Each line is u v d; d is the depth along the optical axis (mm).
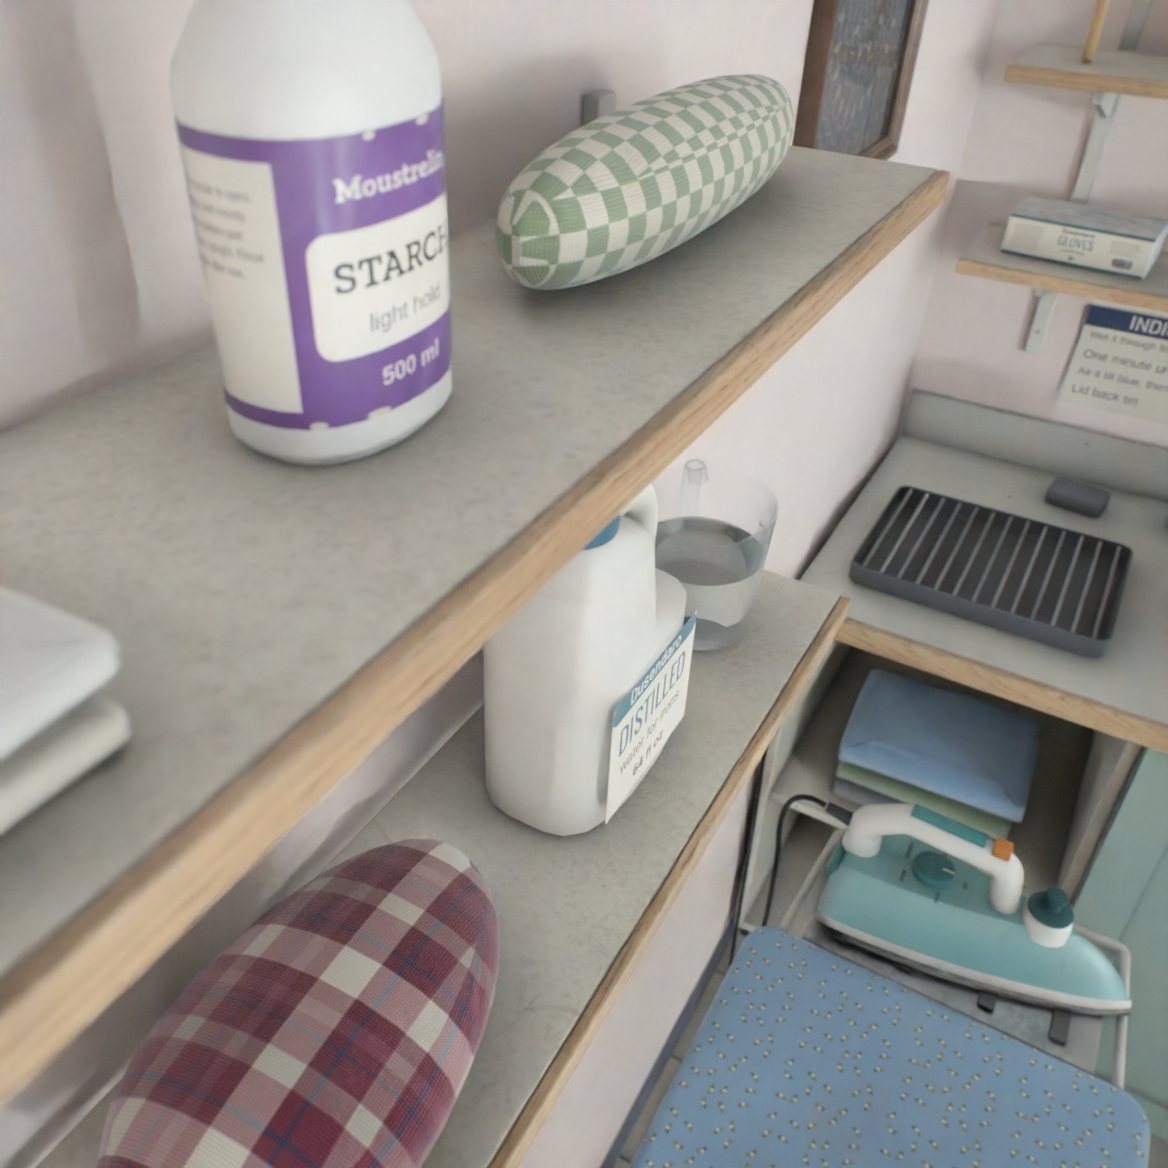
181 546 314
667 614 657
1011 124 1693
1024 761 1755
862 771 1794
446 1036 490
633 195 470
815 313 517
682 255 543
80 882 217
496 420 388
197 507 332
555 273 458
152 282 418
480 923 540
